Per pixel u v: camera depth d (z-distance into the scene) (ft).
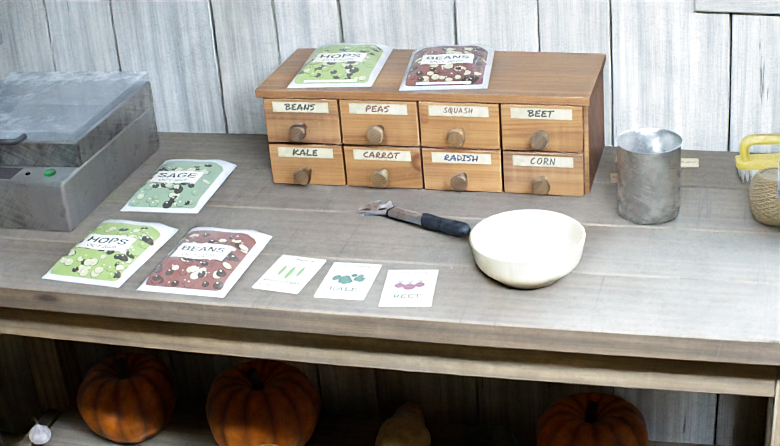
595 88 7.522
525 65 7.854
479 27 8.157
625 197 7.203
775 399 6.349
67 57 9.040
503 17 8.085
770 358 6.054
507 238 6.959
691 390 6.438
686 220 7.218
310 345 6.917
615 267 6.785
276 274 6.970
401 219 7.431
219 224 7.612
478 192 7.751
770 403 8.277
